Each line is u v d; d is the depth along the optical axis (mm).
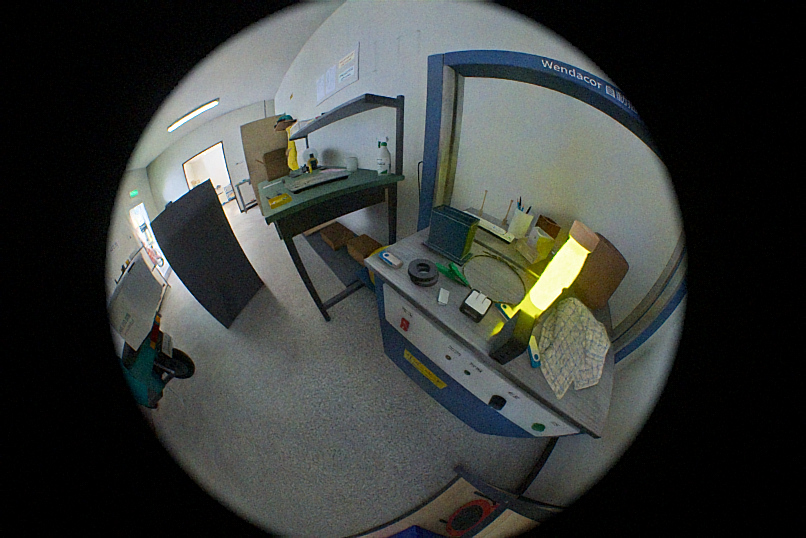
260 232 2141
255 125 1438
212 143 1369
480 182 623
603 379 111
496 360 200
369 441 574
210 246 715
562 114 177
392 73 475
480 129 467
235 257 973
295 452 440
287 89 1212
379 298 480
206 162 2896
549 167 358
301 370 840
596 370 127
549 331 223
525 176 456
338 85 720
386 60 410
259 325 1027
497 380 228
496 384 235
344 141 1117
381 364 919
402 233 1227
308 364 876
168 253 351
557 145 279
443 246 384
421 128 648
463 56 113
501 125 394
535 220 517
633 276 178
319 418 639
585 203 304
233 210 3546
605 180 186
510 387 208
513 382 191
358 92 696
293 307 1184
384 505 247
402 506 242
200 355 668
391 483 376
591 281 237
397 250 402
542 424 162
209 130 1053
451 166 388
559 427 122
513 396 209
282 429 530
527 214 407
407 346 520
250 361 802
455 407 524
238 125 1627
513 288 317
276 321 1075
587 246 146
